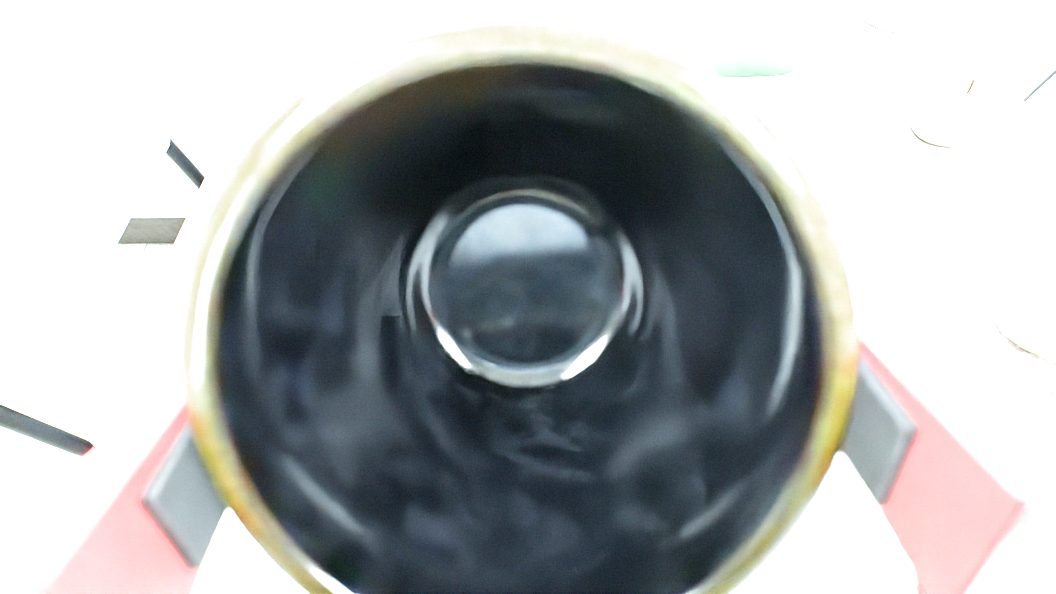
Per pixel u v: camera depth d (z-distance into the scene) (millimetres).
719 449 95
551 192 137
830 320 72
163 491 71
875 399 74
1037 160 595
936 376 70
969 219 550
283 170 69
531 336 144
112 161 747
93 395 1221
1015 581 54
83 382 1236
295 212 80
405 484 106
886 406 71
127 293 1358
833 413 74
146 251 1424
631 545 94
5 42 618
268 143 67
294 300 92
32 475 1129
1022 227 546
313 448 92
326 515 87
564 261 141
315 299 100
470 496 112
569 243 140
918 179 578
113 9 918
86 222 706
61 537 60
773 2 576
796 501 77
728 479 89
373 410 115
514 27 65
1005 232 543
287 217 79
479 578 92
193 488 77
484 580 92
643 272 137
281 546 78
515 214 139
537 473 122
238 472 76
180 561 75
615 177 123
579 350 145
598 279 142
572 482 117
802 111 629
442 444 124
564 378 145
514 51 66
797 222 70
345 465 98
